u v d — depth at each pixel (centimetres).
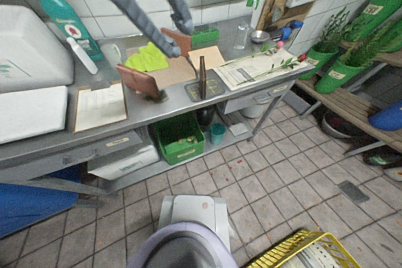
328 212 111.5
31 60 53.9
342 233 105.1
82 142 49.6
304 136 149.8
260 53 79.8
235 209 110.7
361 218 110.5
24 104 52.2
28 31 52.4
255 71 70.2
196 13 84.1
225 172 127.3
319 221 108.1
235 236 101.5
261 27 106.8
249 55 74.1
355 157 137.1
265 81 66.2
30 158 49.0
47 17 66.2
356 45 136.4
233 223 105.7
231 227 104.3
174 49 34.2
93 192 91.1
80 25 64.0
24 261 98.2
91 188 89.4
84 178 124.6
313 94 142.9
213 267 23.6
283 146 142.9
